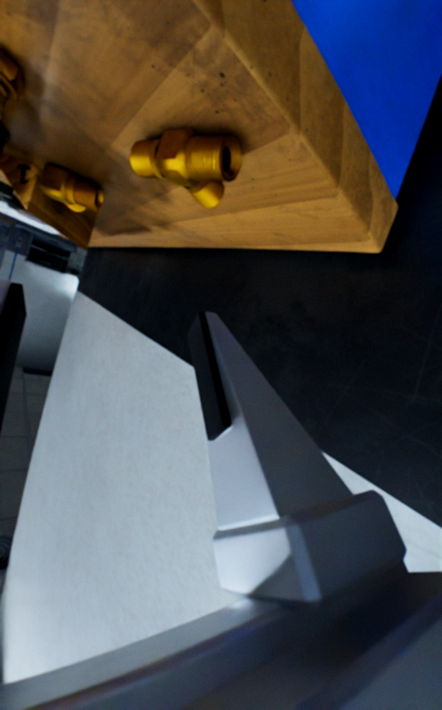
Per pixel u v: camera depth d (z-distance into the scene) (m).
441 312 0.187
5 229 3.969
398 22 0.144
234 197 0.203
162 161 0.146
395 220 0.221
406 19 0.147
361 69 0.138
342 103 0.131
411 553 0.174
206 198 0.175
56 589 0.668
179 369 0.418
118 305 0.670
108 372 0.638
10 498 2.129
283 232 0.234
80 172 0.260
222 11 0.084
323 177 0.143
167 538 0.367
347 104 0.134
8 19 0.102
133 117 0.147
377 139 0.166
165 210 0.287
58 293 4.715
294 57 0.106
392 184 0.193
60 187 0.260
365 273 0.233
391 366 0.205
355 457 0.212
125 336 0.600
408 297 0.205
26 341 4.635
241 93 0.108
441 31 0.173
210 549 0.306
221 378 0.061
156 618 0.354
